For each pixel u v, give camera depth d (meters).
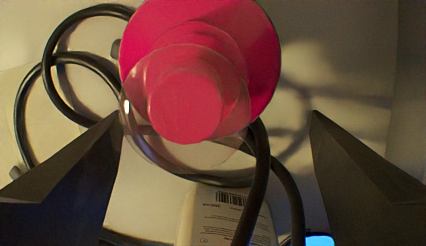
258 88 0.098
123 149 0.248
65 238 0.085
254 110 0.101
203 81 0.054
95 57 0.228
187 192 0.250
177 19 0.091
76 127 0.243
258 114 0.103
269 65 0.097
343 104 0.235
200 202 0.227
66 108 0.228
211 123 0.060
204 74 0.058
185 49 0.075
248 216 0.141
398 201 0.073
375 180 0.082
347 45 0.222
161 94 0.059
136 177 0.254
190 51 0.075
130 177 0.255
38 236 0.071
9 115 0.241
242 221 0.140
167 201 0.260
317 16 0.217
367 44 0.222
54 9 0.217
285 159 0.248
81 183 0.094
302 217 0.167
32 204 0.070
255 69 0.095
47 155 0.251
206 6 0.091
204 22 0.083
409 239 0.064
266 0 0.215
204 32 0.078
